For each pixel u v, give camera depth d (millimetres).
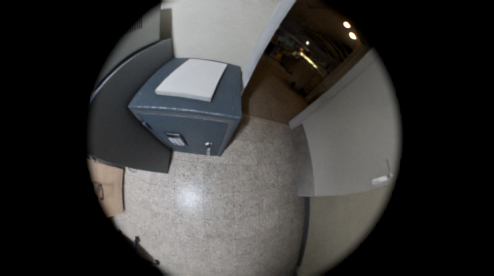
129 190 271
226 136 382
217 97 271
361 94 283
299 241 553
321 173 655
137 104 149
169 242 235
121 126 118
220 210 566
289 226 649
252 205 668
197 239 365
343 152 480
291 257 392
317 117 812
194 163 656
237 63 436
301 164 936
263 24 208
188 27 172
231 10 134
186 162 632
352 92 373
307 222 670
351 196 336
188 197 522
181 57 325
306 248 422
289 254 425
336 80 1330
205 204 548
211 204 565
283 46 4905
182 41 235
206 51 336
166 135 327
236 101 293
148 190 386
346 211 309
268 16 161
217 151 609
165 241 221
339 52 1516
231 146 839
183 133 343
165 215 364
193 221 442
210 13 133
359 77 261
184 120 259
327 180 567
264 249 452
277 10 116
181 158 627
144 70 153
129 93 124
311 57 6438
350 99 409
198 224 444
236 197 659
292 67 2968
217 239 422
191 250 275
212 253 322
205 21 169
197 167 652
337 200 467
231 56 389
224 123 295
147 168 282
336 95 584
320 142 746
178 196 492
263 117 1162
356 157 347
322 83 1678
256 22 201
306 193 741
